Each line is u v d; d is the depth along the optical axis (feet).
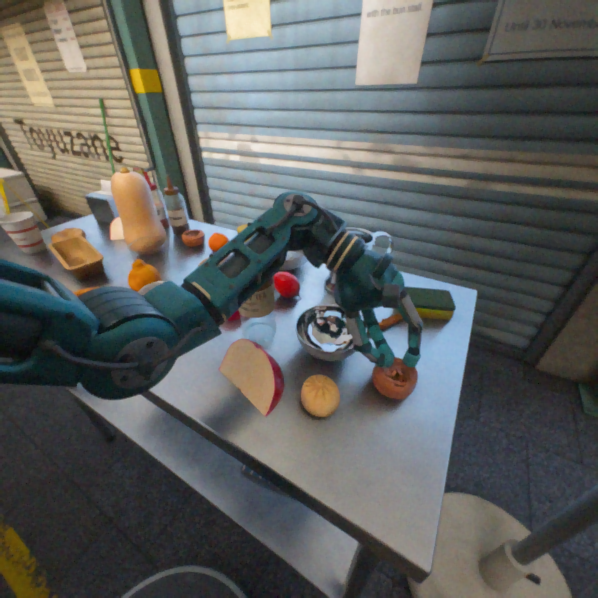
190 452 3.123
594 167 4.027
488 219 4.951
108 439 4.660
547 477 4.138
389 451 1.255
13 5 8.091
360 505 1.099
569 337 5.055
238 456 1.328
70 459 4.480
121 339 0.810
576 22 3.442
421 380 1.545
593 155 3.941
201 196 7.984
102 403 3.632
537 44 3.692
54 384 0.750
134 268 2.101
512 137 4.278
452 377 1.556
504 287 5.341
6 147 12.248
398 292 1.025
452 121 4.492
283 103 5.654
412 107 4.660
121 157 9.052
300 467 1.211
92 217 3.584
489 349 6.024
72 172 10.947
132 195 2.383
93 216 3.611
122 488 4.138
